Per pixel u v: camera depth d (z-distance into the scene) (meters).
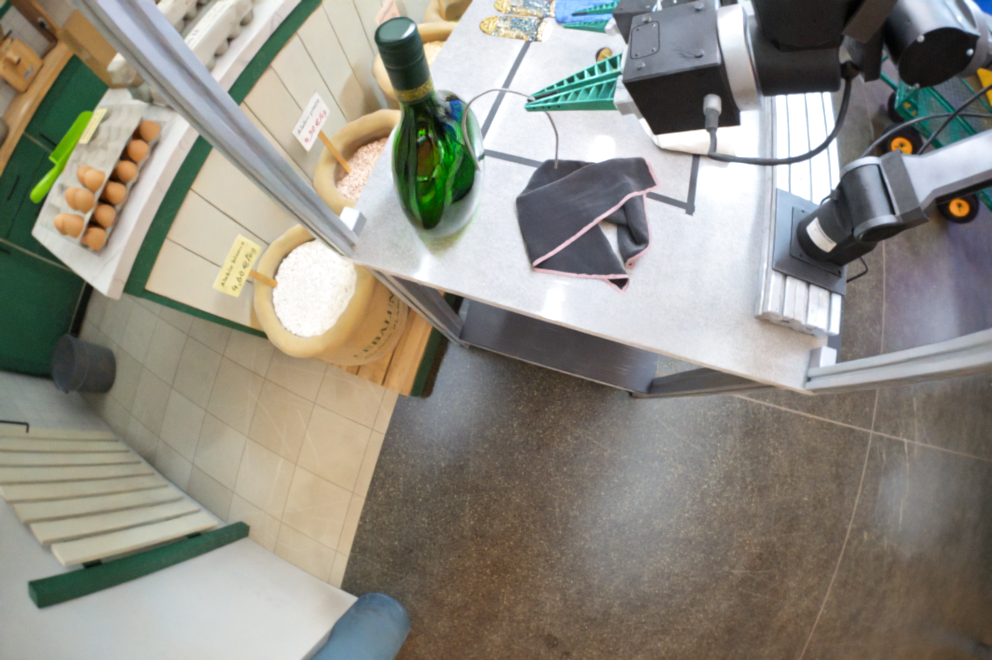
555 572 1.201
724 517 1.246
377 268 0.522
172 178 0.595
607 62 0.282
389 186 0.543
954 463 1.247
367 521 1.235
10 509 0.418
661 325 0.495
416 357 1.234
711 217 0.536
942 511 1.186
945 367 0.246
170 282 0.698
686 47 0.211
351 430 1.319
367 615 0.992
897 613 1.062
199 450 1.267
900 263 1.516
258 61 0.722
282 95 0.870
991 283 1.503
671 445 1.319
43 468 0.608
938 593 1.060
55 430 0.811
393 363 1.228
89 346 1.195
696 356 0.485
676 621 1.139
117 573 0.549
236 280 0.779
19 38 0.628
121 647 0.381
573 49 0.616
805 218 0.465
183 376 1.345
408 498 1.263
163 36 0.157
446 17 1.363
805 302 0.470
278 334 0.852
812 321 0.456
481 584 1.185
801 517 1.232
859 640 1.045
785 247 0.476
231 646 0.619
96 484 0.762
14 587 0.257
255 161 0.290
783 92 0.206
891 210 0.327
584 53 0.614
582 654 1.108
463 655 1.102
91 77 1.032
